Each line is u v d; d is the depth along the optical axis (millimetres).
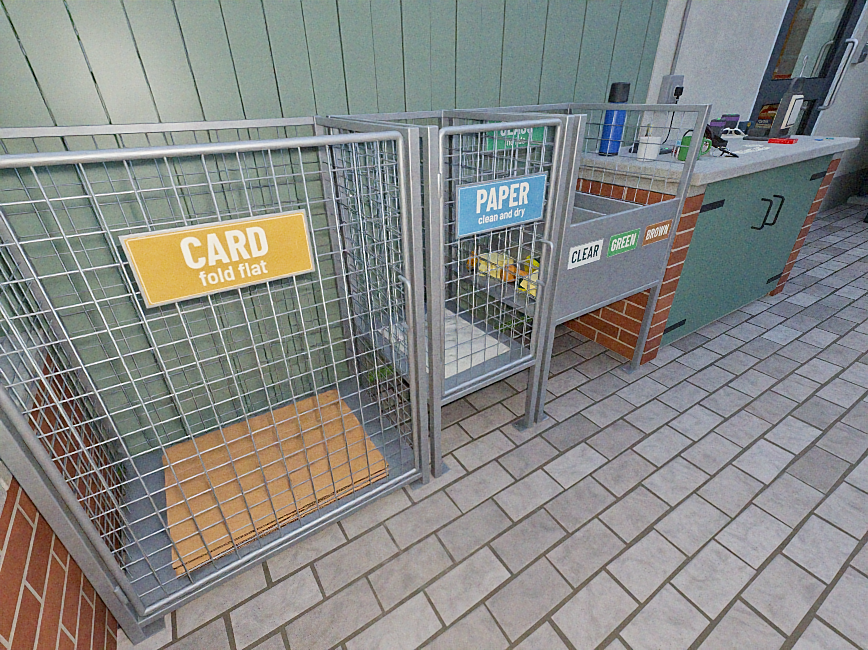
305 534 1096
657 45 1882
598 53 1723
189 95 1064
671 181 1482
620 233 1323
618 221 1293
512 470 1337
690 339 2002
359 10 1189
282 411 1461
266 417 1441
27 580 692
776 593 1014
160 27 988
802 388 1674
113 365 1212
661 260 1531
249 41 1086
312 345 1543
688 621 963
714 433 1465
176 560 925
